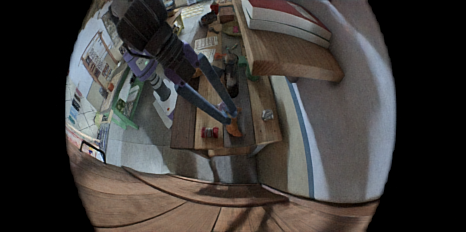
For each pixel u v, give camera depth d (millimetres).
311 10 172
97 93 1377
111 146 1213
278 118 522
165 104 1230
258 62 126
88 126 888
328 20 126
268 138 485
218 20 996
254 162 1162
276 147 595
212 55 726
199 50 764
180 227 149
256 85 605
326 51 148
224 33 855
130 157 1168
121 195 130
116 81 892
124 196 138
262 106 551
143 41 114
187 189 536
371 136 51
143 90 1695
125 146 1238
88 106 907
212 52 741
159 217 153
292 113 408
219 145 484
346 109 133
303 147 325
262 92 585
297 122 370
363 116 79
